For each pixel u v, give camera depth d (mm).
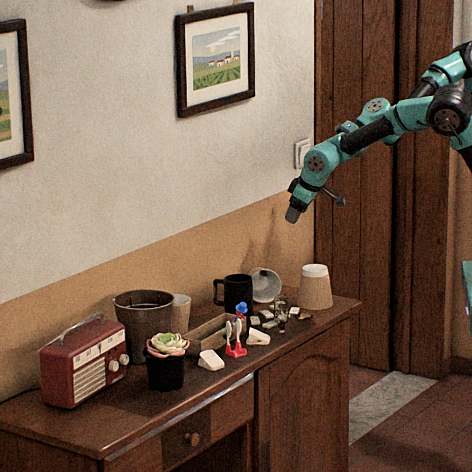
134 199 3569
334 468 3939
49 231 3306
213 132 3827
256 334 3556
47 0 3177
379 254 5344
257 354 3482
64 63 3260
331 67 5266
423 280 5311
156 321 3389
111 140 3453
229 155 3911
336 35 5217
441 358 5364
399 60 5135
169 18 3578
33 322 3306
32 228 3253
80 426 3069
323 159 3620
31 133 3172
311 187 3674
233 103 3889
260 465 3573
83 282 3444
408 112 3534
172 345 3247
